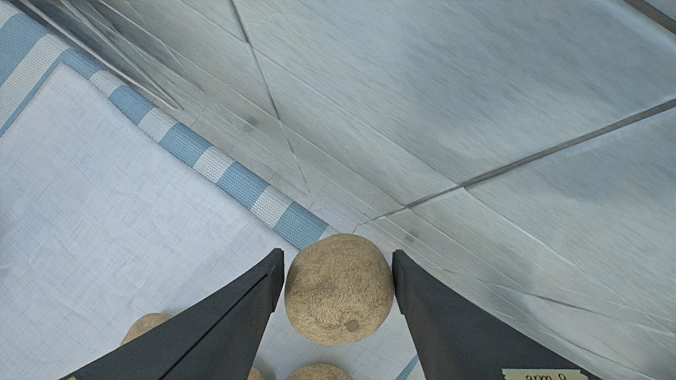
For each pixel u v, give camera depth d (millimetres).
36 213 252
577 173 129
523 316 550
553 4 78
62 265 248
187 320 95
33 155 256
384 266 151
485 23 95
